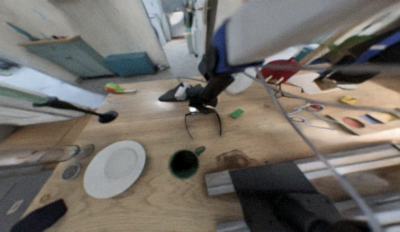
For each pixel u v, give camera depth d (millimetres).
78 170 259
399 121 289
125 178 237
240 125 326
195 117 359
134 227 192
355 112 319
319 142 275
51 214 195
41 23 1197
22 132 1187
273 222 154
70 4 1069
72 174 255
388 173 222
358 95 381
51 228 198
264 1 55
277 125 318
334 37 1346
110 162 269
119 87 474
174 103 415
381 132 283
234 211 198
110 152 281
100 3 1085
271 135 297
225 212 198
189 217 196
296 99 387
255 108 370
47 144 1059
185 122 330
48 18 1156
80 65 1597
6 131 1164
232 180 198
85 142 320
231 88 369
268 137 293
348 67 70
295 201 155
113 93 489
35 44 1221
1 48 1131
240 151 271
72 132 1142
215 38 104
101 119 360
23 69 2535
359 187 210
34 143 1077
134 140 314
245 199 174
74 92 1690
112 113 384
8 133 1174
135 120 367
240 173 205
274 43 61
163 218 197
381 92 384
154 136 319
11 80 2151
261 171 205
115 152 286
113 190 220
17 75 2308
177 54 2563
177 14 3221
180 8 4959
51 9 1091
